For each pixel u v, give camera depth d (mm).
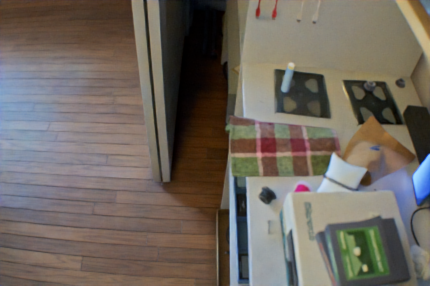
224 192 1437
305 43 882
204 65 2075
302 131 787
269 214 694
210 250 1460
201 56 2119
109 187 1603
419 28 402
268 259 643
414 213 688
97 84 1960
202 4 2362
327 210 610
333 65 932
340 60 918
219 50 2157
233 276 982
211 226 1521
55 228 1476
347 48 886
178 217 1538
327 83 907
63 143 1727
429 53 383
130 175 1643
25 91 1916
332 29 844
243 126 787
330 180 682
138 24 988
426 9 404
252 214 693
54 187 1587
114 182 1619
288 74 823
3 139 1724
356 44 875
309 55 910
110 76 1998
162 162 1501
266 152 761
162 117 1289
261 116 833
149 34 1082
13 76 1983
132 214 1535
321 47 889
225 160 1712
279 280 621
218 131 1807
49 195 1563
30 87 1935
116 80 1982
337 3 787
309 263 556
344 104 868
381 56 899
